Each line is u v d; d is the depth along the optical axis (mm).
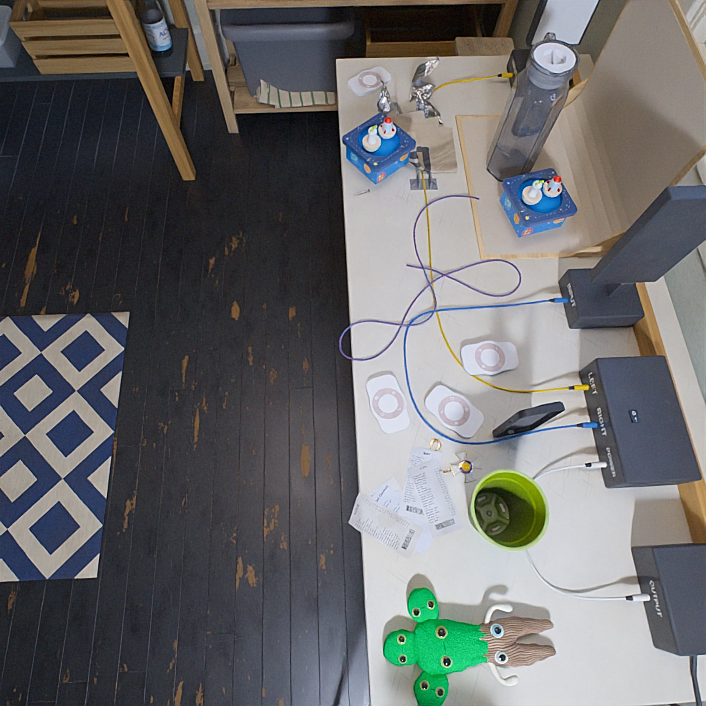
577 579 773
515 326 935
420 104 1077
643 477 764
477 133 1106
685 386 894
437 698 690
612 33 948
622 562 783
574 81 1115
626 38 903
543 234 1007
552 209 953
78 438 1587
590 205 1009
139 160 2017
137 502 1520
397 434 857
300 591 1433
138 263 1836
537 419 815
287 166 2011
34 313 1756
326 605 1419
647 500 818
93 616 1403
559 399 882
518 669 727
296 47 1774
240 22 1711
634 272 821
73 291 1790
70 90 2161
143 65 1498
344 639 1388
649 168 855
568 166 1062
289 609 1415
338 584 1441
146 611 1409
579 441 855
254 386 1663
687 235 723
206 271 1825
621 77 924
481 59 1202
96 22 1678
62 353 1695
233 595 1427
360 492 821
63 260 1838
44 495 1520
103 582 1436
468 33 1897
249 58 1811
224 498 1528
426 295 958
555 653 727
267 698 1333
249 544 1479
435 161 1074
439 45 1783
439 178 1064
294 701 1331
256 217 1916
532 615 754
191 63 2104
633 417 796
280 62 1835
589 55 1212
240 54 1793
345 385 1667
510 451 847
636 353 917
